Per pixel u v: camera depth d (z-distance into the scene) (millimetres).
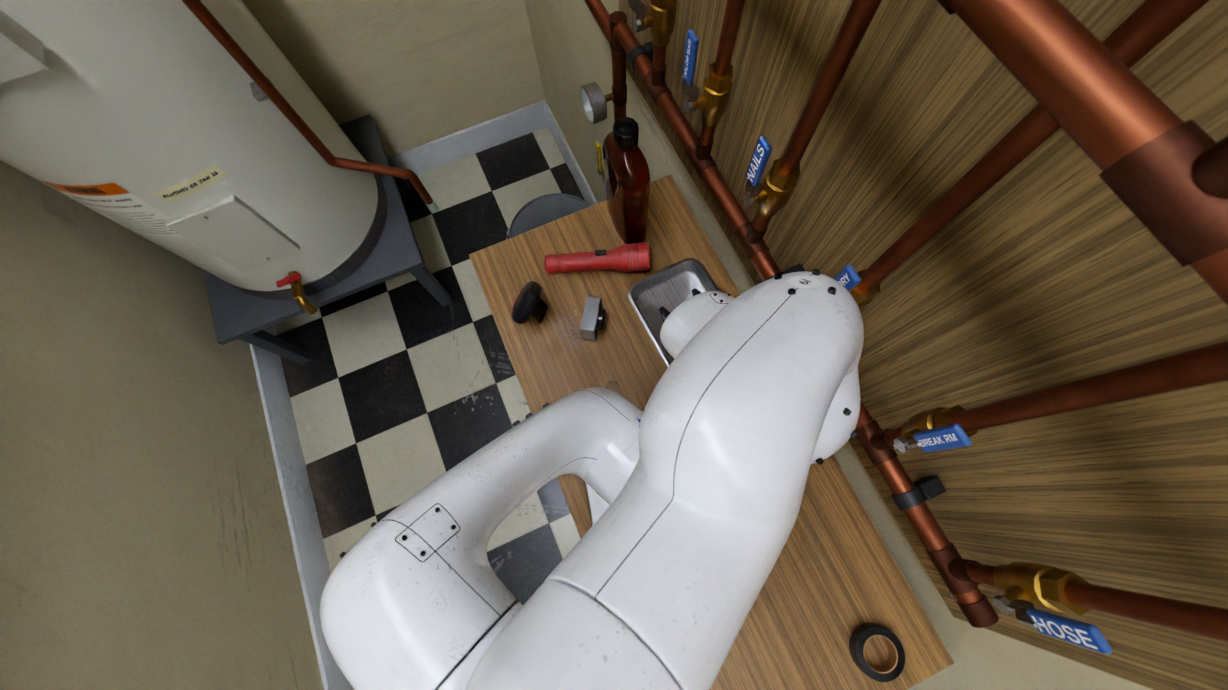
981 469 403
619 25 654
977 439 393
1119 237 244
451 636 221
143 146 790
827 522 629
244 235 1021
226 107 847
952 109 298
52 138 726
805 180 467
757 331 229
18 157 757
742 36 467
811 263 516
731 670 580
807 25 383
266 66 915
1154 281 237
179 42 749
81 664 737
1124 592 288
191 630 924
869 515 670
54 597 740
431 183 1764
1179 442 256
